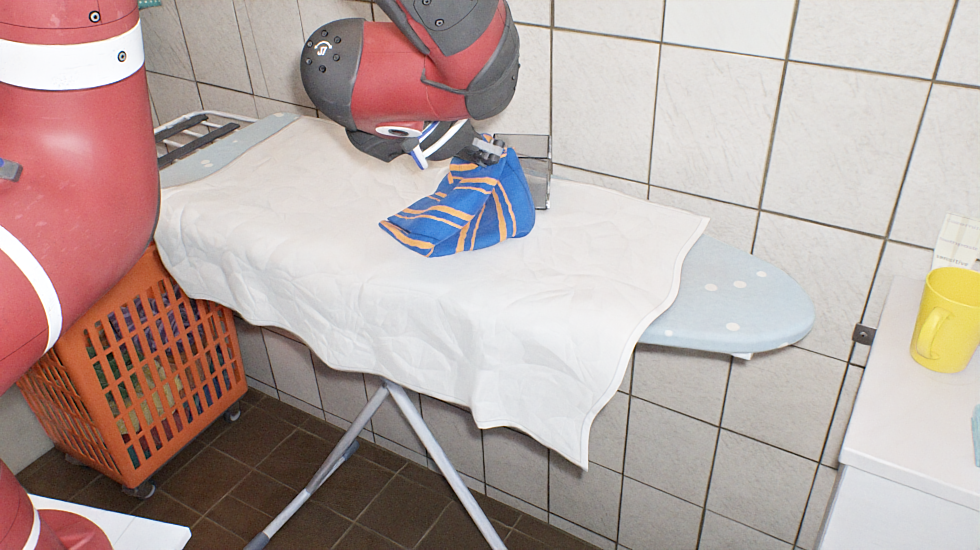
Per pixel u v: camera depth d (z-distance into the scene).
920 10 0.824
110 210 0.556
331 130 1.282
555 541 1.630
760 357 1.157
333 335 0.993
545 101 1.126
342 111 0.683
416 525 1.677
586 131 1.115
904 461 0.733
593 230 0.995
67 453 1.756
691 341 0.827
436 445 1.333
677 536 1.464
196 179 1.159
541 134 1.159
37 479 1.824
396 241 0.987
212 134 1.316
